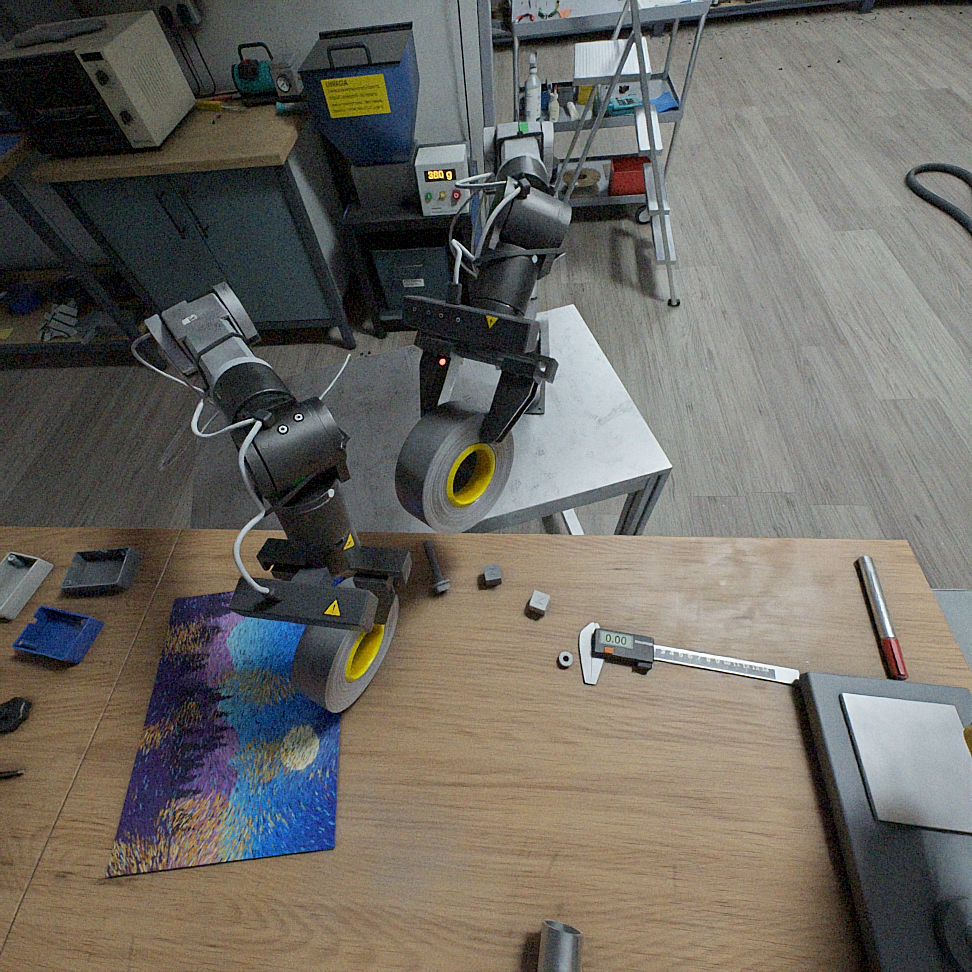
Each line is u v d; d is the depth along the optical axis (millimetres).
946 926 386
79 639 621
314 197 1902
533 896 455
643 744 512
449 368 491
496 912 452
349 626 391
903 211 2391
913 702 478
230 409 378
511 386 466
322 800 511
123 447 2065
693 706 527
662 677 546
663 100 2193
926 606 558
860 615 560
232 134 1647
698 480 1690
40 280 2556
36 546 734
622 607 593
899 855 423
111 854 506
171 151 1620
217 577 673
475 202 1924
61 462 2055
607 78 1583
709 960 421
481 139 1978
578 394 915
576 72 1609
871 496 1591
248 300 2063
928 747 457
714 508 1626
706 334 2072
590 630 579
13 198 1638
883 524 1535
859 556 597
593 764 507
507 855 474
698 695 532
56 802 541
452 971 434
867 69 3263
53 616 664
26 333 2305
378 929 454
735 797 480
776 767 490
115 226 1815
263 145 1572
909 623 550
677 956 424
